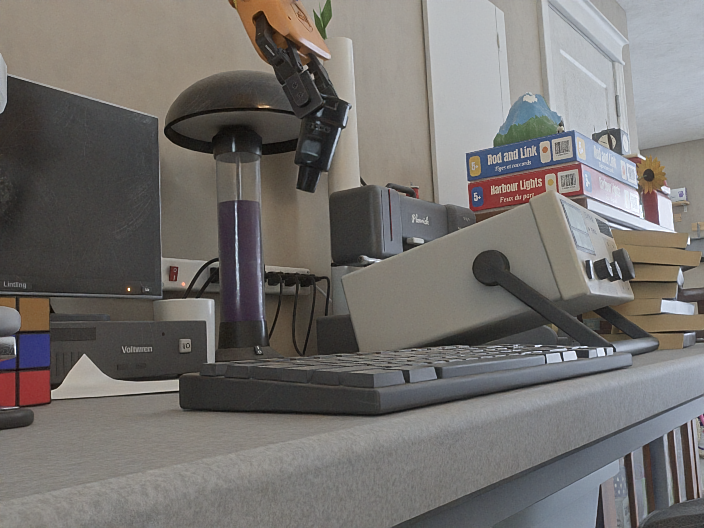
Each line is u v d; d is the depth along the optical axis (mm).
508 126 1773
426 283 832
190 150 1268
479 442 344
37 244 821
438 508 313
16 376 469
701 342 1260
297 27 749
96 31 1136
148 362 783
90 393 577
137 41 1199
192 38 1299
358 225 1242
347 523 258
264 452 235
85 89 1109
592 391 478
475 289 802
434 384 348
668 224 2276
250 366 362
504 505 437
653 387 597
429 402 343
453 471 322
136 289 930
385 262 861
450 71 2061
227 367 369
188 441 260
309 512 242
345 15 1698
